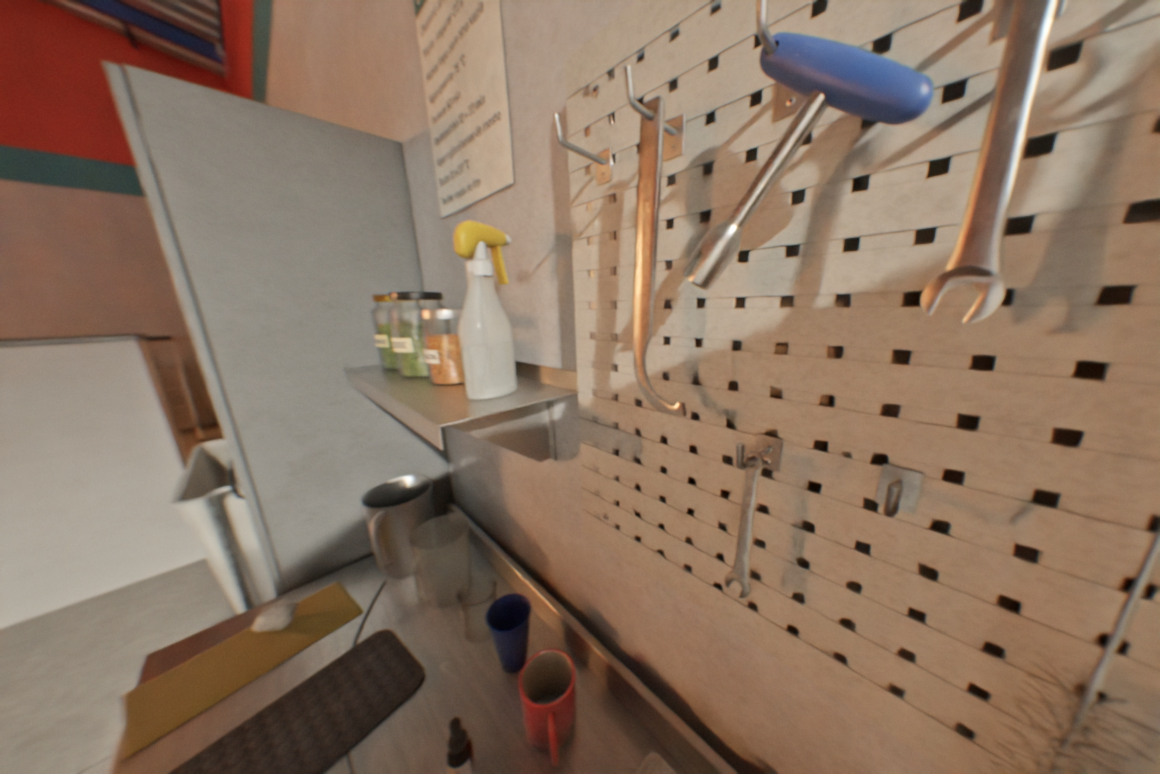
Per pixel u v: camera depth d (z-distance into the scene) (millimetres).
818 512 285
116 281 3990
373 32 815
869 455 253
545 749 486
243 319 680
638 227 310
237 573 1403
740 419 318
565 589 679
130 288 4065
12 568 1675
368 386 611
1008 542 211
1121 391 172
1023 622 213
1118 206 163
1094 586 190
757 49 253
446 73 614
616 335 415
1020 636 215
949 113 194
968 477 218
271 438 738
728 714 441
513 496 765
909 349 225
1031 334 189
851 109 193
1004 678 224
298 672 604
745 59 259
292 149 690
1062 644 203
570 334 517
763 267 279
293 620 703
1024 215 183
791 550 308
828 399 292
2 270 3504
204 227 627
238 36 2611
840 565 281
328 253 755
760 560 331
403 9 689
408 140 794
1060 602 200
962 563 227
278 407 738
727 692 435
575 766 474
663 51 302
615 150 358
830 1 220
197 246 625
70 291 3793
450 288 788
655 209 295
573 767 473
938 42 192
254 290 684
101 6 3196
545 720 470
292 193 700
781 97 247
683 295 335
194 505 1320
